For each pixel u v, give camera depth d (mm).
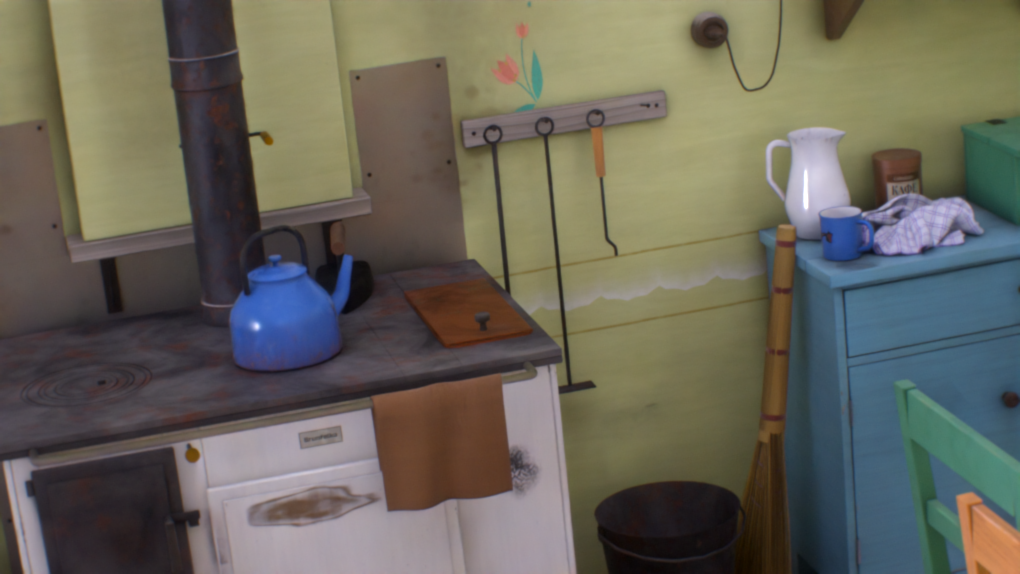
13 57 3946
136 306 4117
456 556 3646
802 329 4270
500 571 3687
